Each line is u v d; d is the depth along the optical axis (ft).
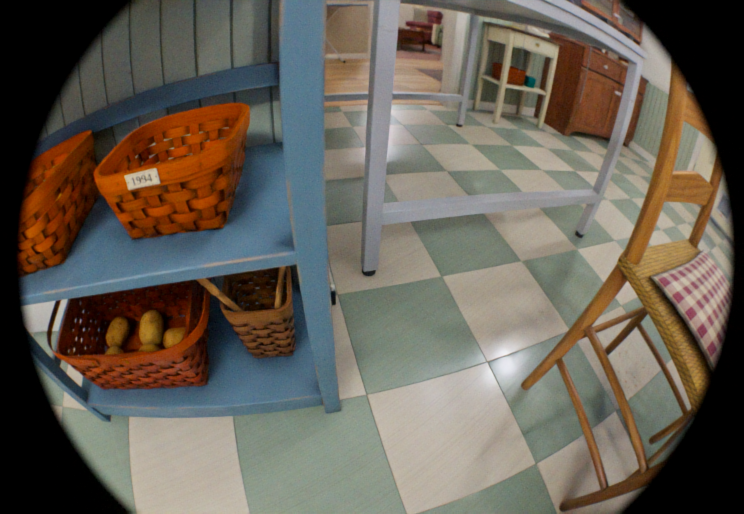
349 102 7.262
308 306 1.275
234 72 1.319
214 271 1.032
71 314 1.484
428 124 6.364
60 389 1.678
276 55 1.434
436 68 12.342
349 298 2.935
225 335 2.130
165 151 1.326
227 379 1.880
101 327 1.869
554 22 2.822
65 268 0.914
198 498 1.457
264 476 1.707
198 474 1.605
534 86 7.012
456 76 6.925
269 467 1.766
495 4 2.900
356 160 4.897
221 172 1.007
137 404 1.588
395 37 1.714
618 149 2.899
